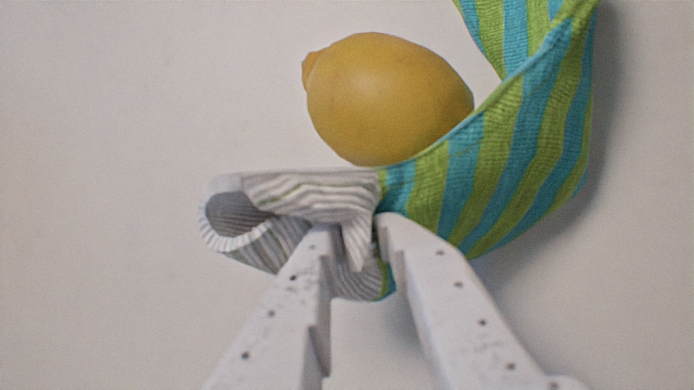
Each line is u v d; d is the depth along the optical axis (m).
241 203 0.130
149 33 0.236
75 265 0.233
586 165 0.159
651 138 0.170
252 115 0.215
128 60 0.238
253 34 0.220
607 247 0.170
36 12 0.258
